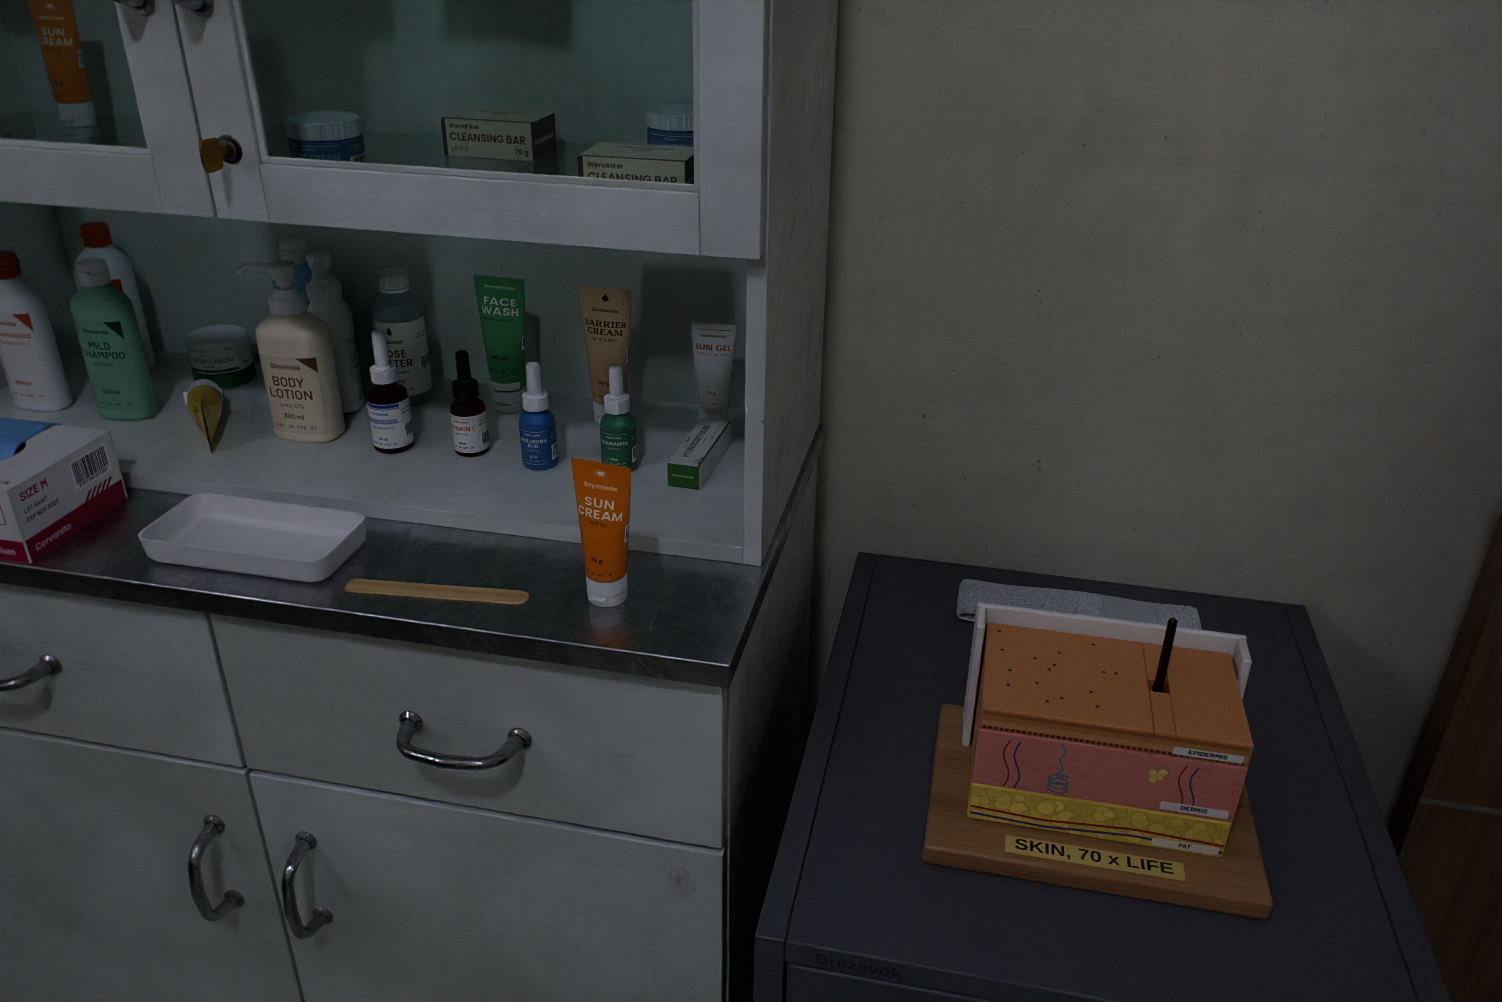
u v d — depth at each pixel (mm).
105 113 1227
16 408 1202
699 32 774
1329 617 1231
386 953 1117
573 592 938
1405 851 1112
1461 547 1166
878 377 1214
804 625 1306
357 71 1148
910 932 828
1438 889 1124
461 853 1029
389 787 1010
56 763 1090
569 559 983
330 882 1086
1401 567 1188
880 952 812
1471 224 1029
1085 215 1095
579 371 1249
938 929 831
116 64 1199
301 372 1102
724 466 1108
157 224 1276
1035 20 1028
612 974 1061
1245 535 1208
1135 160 1064
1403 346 1089
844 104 1095
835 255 1164
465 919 1069
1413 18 968
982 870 876
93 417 1185
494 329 1176
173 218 1268
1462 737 1044
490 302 1170
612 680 901
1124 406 1172
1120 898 859
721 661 859
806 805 940
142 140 1232
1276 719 1046
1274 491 1180
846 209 1140
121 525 1023
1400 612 1211
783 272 924
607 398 1067
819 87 994
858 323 1191
